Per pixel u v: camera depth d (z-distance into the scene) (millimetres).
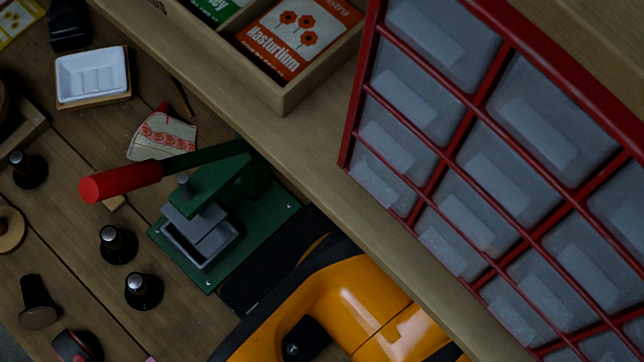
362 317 669
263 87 591
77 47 1144
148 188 1091
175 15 617
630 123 280
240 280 1031
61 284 1085
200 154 736
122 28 663
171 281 1063
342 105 612
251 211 1051
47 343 1073
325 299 683
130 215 1088
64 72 1101
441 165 454
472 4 299
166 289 1062
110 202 1077
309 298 653
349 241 680
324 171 604
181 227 935
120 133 1112
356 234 593
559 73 288
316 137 610
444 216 507
